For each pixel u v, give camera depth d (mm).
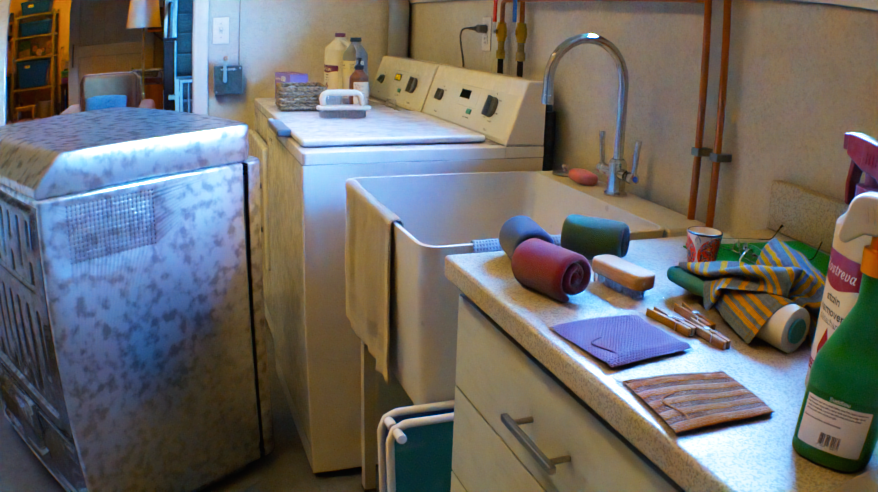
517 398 899
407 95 2697
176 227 1649
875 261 479
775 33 1231
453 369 1315
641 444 615
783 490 496
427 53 2999
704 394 644
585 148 1912
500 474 962
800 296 771
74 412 1483
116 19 7155
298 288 1916
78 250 1443
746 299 782
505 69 2325
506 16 2287
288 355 2217
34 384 1650
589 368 710
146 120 1849
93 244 1473
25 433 1821
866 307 492
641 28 1630
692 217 1471
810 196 1157
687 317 837
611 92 1775
